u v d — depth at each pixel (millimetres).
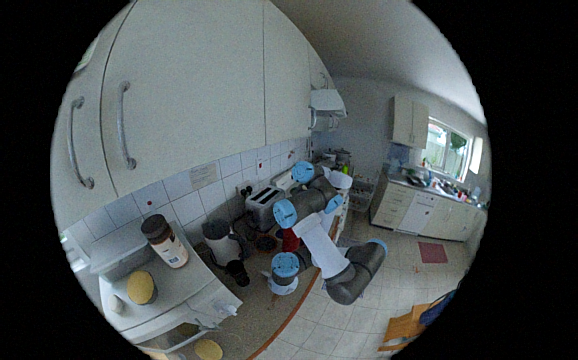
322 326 467
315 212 244
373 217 1503
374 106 1428
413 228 1001
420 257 624
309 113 658
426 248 661
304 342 335
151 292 100
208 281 206
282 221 245
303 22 492
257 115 335
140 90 96
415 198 966
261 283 400
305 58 504
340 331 352
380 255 166
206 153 238
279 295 345
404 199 1096
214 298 181
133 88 83
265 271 416
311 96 642
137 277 109
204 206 593
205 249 548
